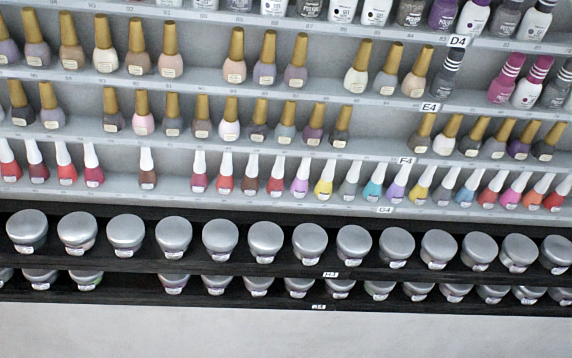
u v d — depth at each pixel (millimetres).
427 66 616
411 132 732
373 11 554
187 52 623
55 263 753
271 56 596
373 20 561
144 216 807
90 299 829
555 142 715
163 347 1204
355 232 815
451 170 757
